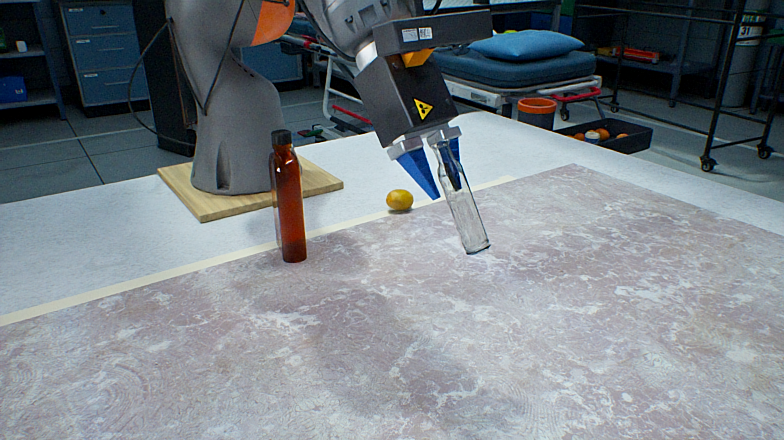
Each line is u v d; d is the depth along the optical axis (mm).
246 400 683
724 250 1005
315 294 887
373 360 746
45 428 647
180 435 635
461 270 949
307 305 861
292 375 721
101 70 4350
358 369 730
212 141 1191
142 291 899
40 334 803
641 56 4888
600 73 5752
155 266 974
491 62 2099
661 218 1123
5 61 4512
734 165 3427
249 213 1164
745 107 4606
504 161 1430
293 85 5267
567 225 1098
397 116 556
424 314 837
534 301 866
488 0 4511
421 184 571
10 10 4420
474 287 902
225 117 1168
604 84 5400
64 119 4405
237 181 1196
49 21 4574
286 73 5139
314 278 930
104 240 1062
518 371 725
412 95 555
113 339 791
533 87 2061
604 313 837
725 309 845
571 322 818
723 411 663
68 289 912
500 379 712
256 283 918
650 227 1088
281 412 665
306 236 1070
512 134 1632
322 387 701
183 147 3615
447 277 930
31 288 916
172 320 829
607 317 828
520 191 1250
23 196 3082
